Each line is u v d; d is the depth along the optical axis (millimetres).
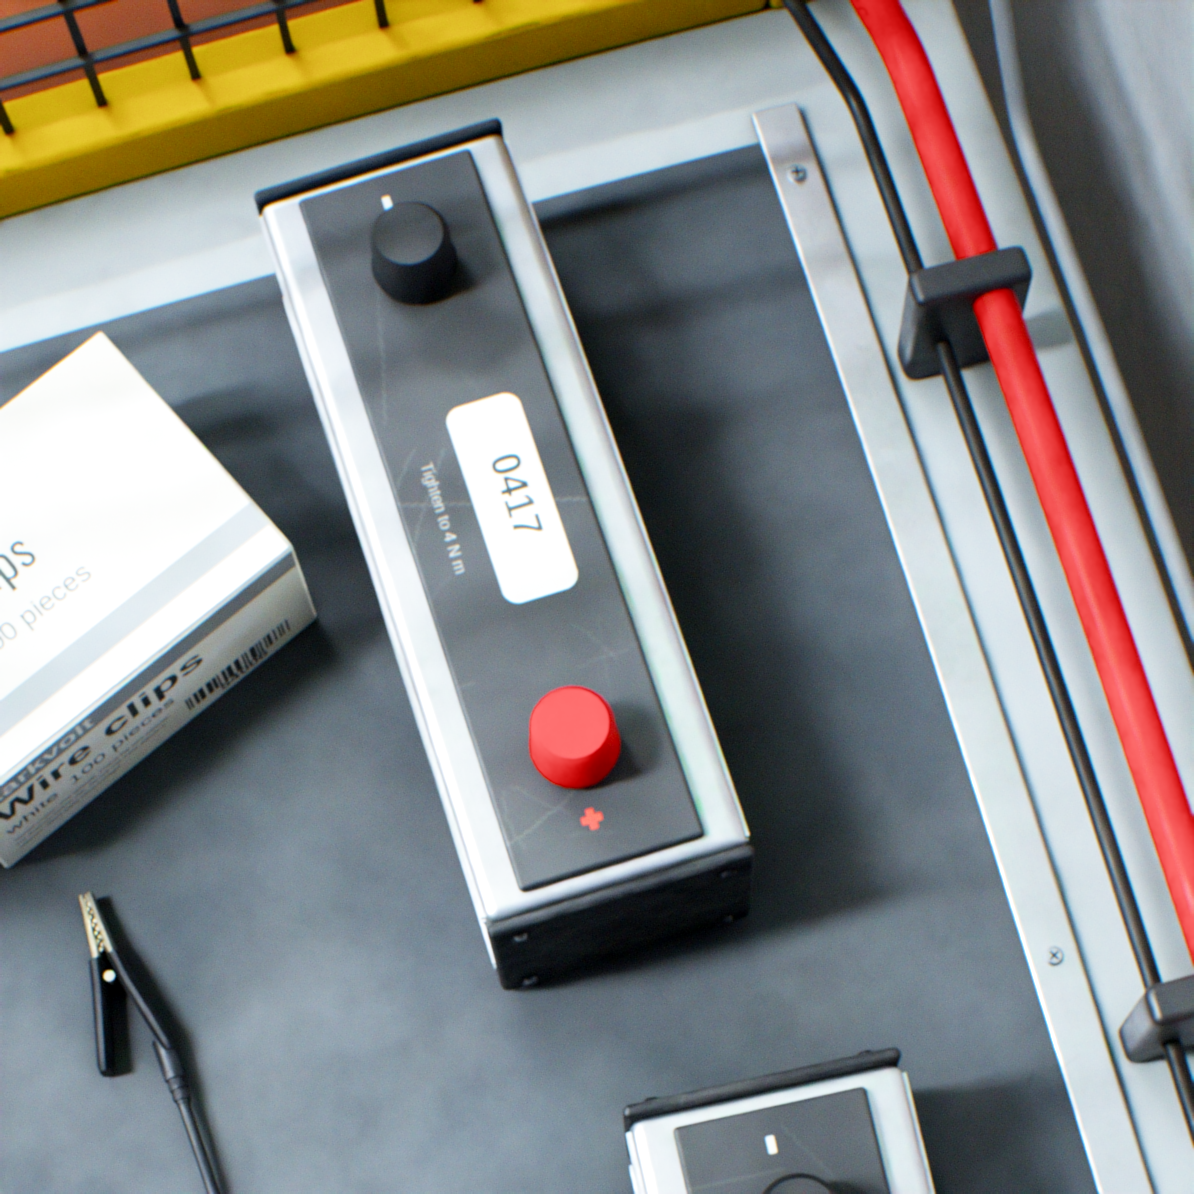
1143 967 817
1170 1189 830
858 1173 762
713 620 868
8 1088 862
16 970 869
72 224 913
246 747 874
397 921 861
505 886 787
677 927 835
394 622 805
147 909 868
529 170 902
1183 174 883
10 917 872
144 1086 859
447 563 801
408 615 803
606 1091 846
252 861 868
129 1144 856
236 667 866
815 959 848
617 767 786
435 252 793
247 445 891
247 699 877
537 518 801
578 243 893
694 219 891
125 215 912
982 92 894
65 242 912
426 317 814
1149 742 800
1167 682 856
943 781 853
